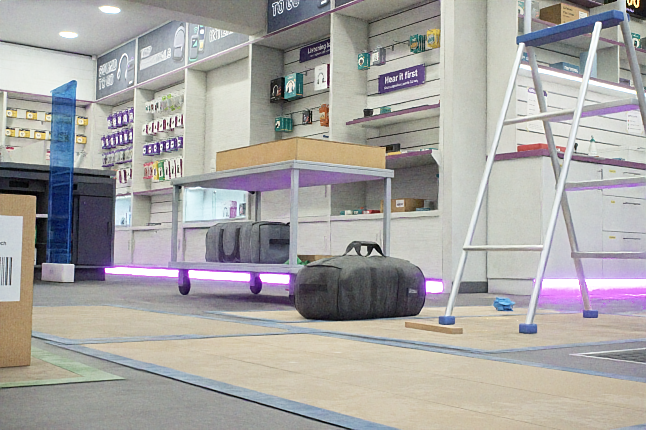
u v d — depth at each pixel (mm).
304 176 3811
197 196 8337
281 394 1188
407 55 6179
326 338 2051
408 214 5567
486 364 1582
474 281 5331
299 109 7275
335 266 2663
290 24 6846
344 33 6413
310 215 6490
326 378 1357
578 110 2476
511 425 991
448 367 1527
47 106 10192
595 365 1606
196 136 8356
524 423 1004
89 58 10309
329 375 1393
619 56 6272
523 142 5637
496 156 5365
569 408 1114
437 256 5335
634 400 1190
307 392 1210
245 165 3843
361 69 6374
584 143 6039
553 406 1128
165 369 1423
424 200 5717
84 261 6636
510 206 5266
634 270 5608
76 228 6624
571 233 2983
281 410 1069
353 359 1625
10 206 1439
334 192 6302
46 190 6539
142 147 9337
